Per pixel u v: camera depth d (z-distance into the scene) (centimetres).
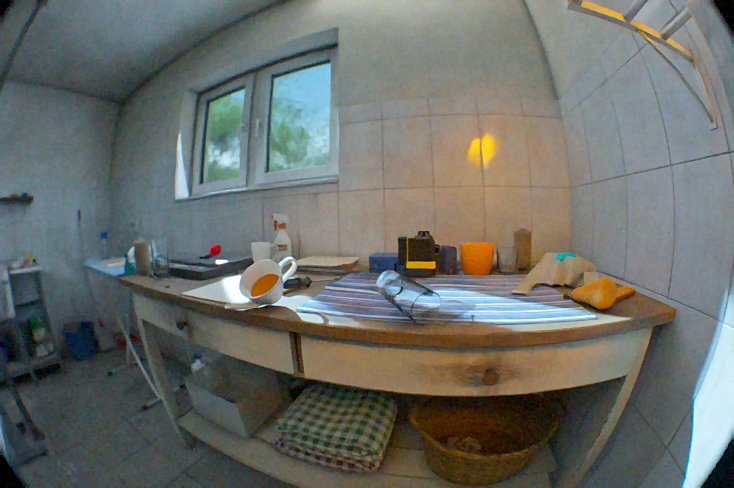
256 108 137.0
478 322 41.5
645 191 37.9
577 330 32.3
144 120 155.4
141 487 42.1
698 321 16.5
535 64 81.0
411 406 72.4
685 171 22.0
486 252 74.8
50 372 72.7
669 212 29.1
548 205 85.8
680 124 20.4
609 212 56.1
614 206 53.2
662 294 30.5
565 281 54.5
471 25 87.0
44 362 66.2
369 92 102.9
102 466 38.8
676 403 15.0
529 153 86.6
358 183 107.0
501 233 92.2
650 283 35.7
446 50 91.9
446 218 98.0
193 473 64.0
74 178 134.9
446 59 92.4
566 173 82.4
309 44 118.1
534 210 87.7
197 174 150.9
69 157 125.4
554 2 53.6
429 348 42.3
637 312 29.9
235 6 107.6
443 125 95.6
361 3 100.1
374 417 74.9
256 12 118.3
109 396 89.9
